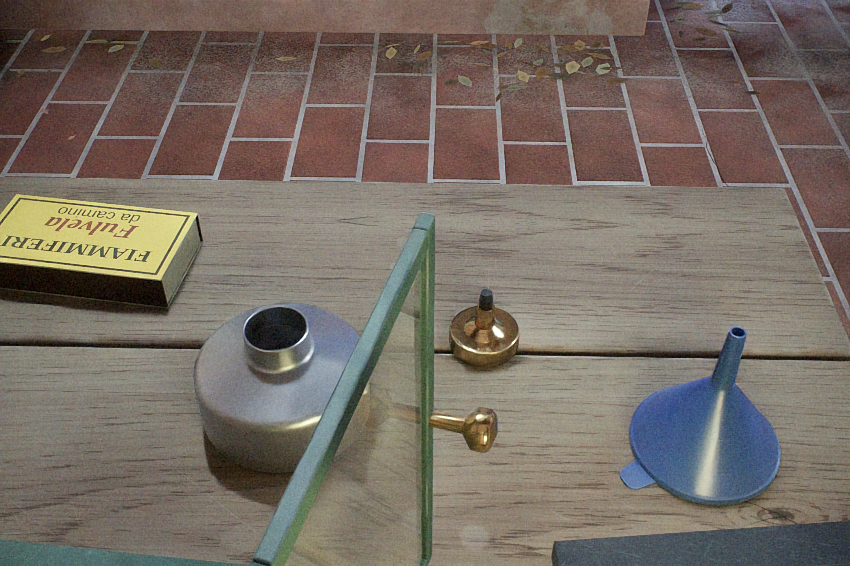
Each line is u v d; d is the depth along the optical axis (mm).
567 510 437
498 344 500
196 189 620
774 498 441
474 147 2004
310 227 591
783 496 442
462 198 612
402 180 1917
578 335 520
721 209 603
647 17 2436
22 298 543
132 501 441
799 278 554
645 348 514
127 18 2371
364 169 1946
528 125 2065
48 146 2011
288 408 431
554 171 1939
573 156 1981
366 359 236
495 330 504
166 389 492
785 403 484
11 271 538
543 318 530
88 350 513
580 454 461
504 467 455
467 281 553
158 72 2234
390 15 2346
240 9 2346
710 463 435
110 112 2109
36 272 535
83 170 1946
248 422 429
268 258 569
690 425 438
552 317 531
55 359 508
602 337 519
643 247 575
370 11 2341
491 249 574
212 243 579
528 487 446
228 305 539
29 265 532
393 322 253
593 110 2109
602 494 443
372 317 246
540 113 2101
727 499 436
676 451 441
